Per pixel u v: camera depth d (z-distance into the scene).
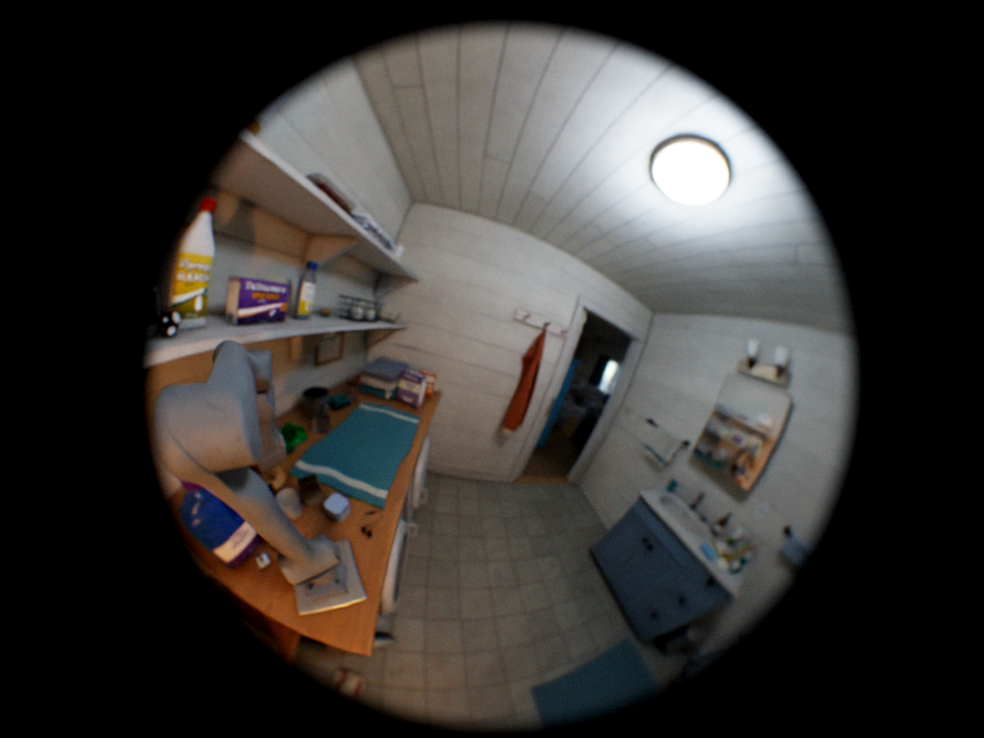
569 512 1.561
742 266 0.371
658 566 0.537
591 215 0.737
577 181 0.535
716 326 0.880
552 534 1.261
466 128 0.341
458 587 0.682
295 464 0.339
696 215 0.356
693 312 1.084
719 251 0.422
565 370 1.592
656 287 1.111
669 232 0.552
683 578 0.361
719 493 0.601
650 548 0.636
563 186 0.599
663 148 0.182
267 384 0.146
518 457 1.738
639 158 0.280
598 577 0.844
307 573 0.099
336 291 0.672
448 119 0.289
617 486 1.501
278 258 0.277
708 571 0.272
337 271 0.619
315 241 0.380
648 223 0.583
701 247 0.490
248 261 0.171
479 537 1.101
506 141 0.400
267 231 0.185
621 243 0.855
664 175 0.265
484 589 0.707
